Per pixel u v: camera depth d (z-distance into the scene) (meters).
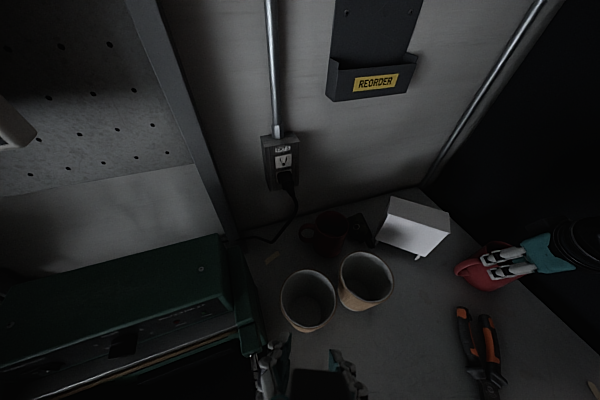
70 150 0.292
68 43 0.222
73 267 0.485
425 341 0.410
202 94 0.323
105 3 0.211
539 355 0.397
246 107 0.359
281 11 0.284
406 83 0.386
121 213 0.425
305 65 0.342
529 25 0.406
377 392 0.358
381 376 0.373
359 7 0.308
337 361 0.198
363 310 0.447
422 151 0.616
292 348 0.399
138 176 0.382
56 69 0.232
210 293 0.224
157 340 0.244
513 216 0.527
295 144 0.394
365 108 0.441
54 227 0.398
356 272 0.469
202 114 0.343
